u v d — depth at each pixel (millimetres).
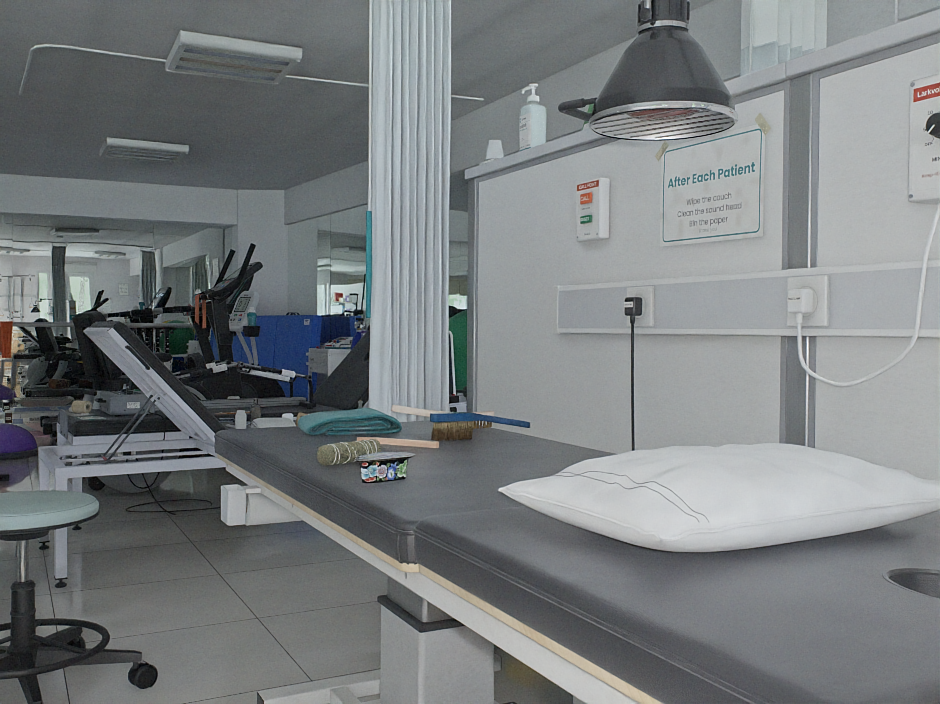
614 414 2087
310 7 4282
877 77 1457
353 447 1717
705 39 4205
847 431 1510
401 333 2661
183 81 5585
